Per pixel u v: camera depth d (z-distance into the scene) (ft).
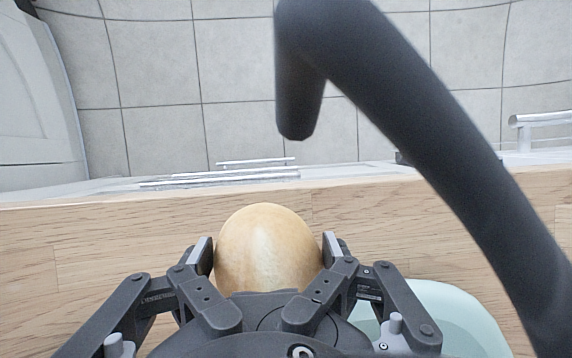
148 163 3.730
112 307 0.409
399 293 0.443
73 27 3.491
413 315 0.397
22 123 2.789
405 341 0.385
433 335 0.363
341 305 0.460
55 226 0.846
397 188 0.899
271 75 3.693
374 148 3.899
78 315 0.883
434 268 0.941
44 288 0.867
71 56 3.524
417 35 3.749
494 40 3.824
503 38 3.829
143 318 0.478
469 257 0.945
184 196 0.859
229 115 3.720
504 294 0.970
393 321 0.392
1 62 2.782
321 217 0.895
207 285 0.432
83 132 3.632
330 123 3.817
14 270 0.855
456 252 0.939
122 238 0.863
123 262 0.872
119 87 3.592
